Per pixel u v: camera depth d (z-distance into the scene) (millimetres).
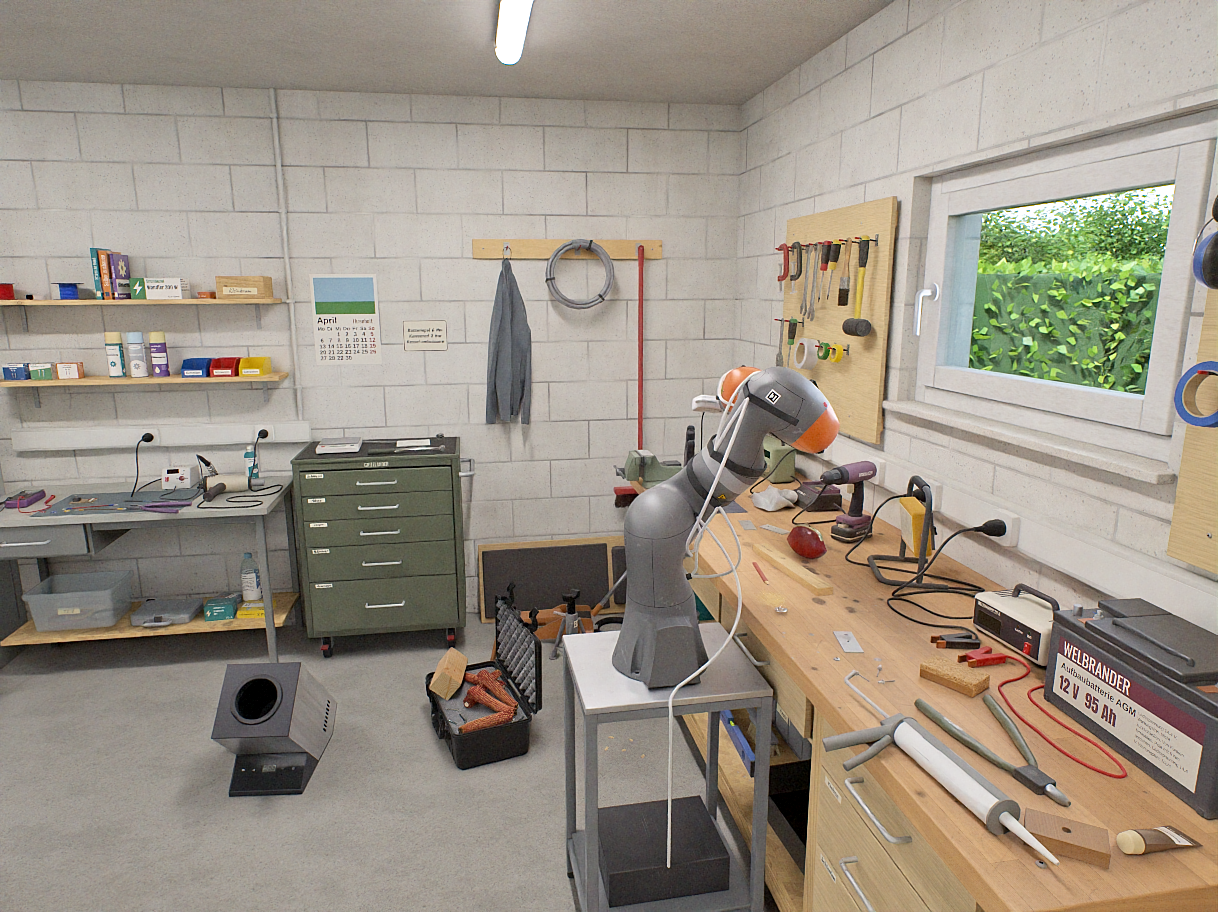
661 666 1811
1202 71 1419
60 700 3229
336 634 3514
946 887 1174
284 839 2404
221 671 3469
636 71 3175
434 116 3558
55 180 3362
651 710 1768
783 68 3141
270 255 3565
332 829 2448
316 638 3794
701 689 1816
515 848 2361
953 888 1157
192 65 3061
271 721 2511
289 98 3445
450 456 3427
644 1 2404
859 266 2510
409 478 3406
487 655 3609
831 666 1588
